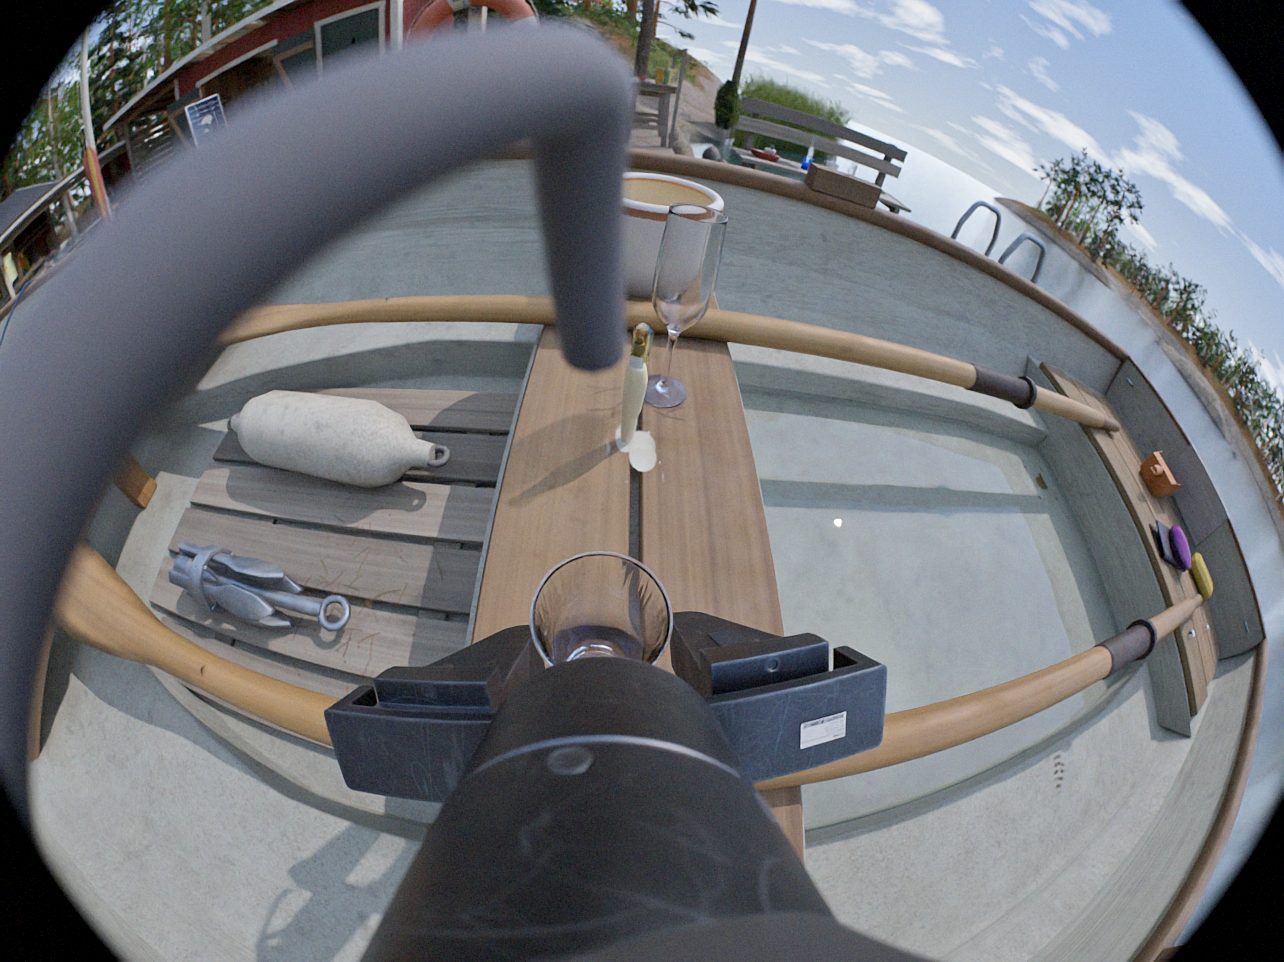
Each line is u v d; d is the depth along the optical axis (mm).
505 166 695
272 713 199
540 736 54
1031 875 228
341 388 666
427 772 81
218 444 565
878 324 885
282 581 421
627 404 390
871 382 769
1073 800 285
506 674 117
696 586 353
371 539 508
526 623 315
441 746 82
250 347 629
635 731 55
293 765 326
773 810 245
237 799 224
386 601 464
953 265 792
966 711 257
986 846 275
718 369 533
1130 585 516
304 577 455
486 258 794
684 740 56
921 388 788
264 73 2963
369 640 428
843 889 268
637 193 590
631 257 518
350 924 184
